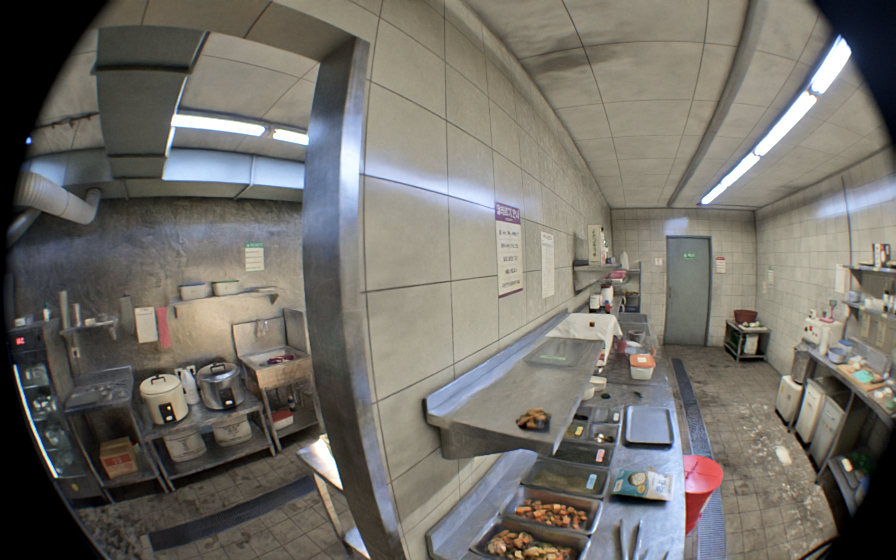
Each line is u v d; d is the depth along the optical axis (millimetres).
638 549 465
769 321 2975
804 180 1460
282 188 2187
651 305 4877
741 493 1007
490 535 698
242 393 1968
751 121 1052
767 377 2440
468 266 763
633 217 4920
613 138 1966
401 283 560
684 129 1530
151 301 1556
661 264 4710
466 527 705
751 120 1040
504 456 972
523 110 1140
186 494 1130
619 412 1336
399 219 550
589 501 752
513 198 1012
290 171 2180
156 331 1588
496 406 621
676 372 3484
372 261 498
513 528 708
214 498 1245
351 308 458
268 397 2581
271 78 999
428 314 630
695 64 800
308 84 1153
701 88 975
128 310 1316
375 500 478
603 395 1532
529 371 822
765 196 2516
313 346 509
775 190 2142
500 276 921
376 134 485
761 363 2911
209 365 1916
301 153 2084
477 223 799
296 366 2330
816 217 1475
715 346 4157
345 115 419
